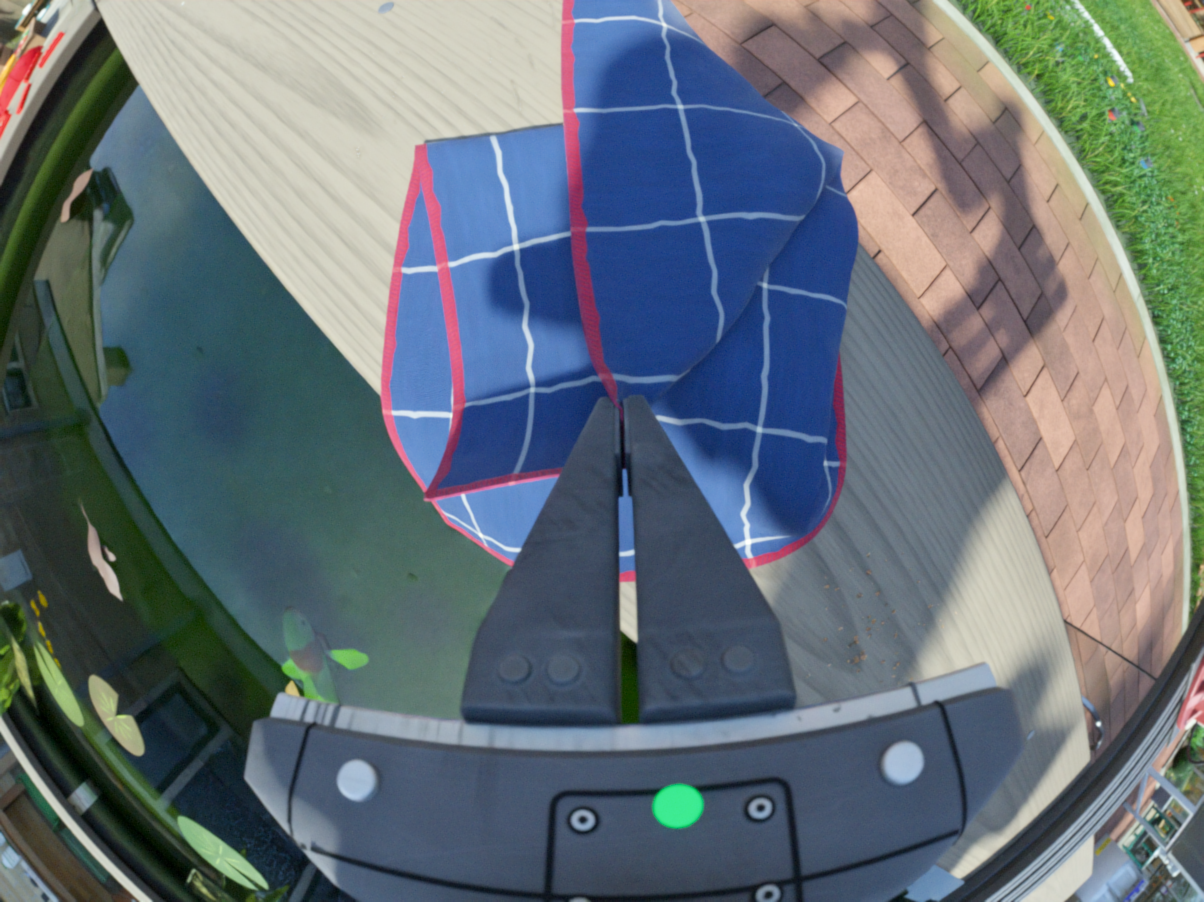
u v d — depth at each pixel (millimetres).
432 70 151
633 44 146
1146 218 615
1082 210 659
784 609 183
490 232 159
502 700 60
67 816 266
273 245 160
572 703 59
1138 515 775
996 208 673
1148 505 774
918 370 169
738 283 144
